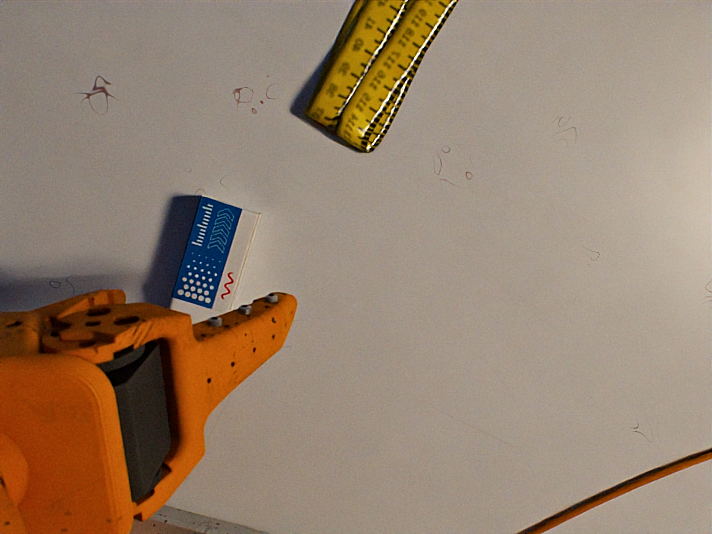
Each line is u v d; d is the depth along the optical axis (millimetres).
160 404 138
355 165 250
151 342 138
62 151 240
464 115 251
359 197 252
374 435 269
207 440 263
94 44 235
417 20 242
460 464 275
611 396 275
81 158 241
